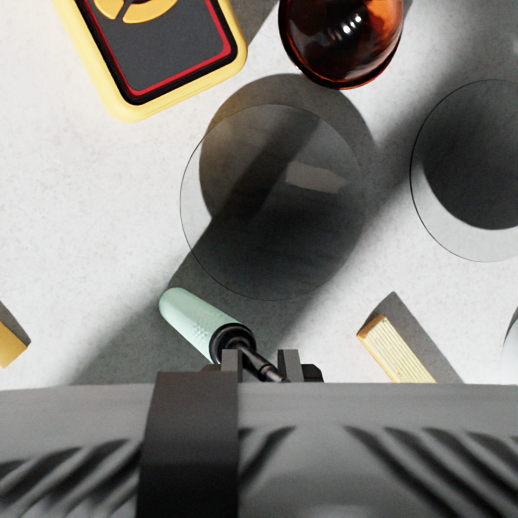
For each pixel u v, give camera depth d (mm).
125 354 378
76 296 369
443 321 428
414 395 72
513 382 422
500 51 422
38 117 356
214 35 346
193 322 297
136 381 381
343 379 414
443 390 73
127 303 376
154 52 339
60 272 366
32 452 63
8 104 352
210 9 344
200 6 343
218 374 74
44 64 355
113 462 62
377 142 406
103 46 331
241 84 382
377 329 406
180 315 322
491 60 421
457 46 414
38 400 71
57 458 63
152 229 376
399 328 420
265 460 63
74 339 370
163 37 339
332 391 73
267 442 65
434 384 75
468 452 65
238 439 65
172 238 379
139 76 338
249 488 60
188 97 348
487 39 419
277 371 228
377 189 409
